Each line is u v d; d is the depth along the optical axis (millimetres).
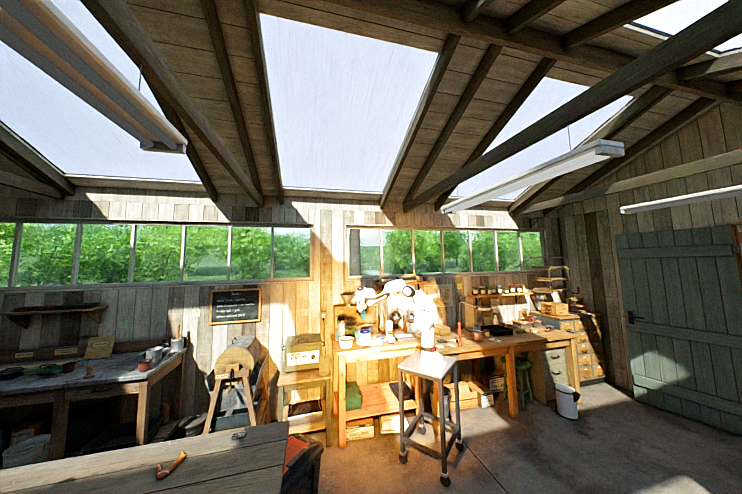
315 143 2239
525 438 2195
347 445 2151
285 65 1651
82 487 890
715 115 2338
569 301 3342
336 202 2930
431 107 2009
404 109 2040
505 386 2791
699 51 768
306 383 2151
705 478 1765
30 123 1794
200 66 1566
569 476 1802
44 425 1867
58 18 449
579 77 1926
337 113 2003
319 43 1562
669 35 1583
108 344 2143
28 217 2196
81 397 1702
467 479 1793
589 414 2517
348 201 2969
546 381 2711
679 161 2564
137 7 1295
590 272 3371
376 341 2353
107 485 896
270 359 2573
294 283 2713
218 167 2308
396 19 1359
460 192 3178
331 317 2775
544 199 3499
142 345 2278
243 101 1792
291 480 1330
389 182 2706
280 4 1349
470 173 1834
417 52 1673
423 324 2012
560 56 1627
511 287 3441
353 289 2872
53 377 1755
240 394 2014
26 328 2113
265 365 2555
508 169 2879
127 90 627
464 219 3362
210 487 880
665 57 831
